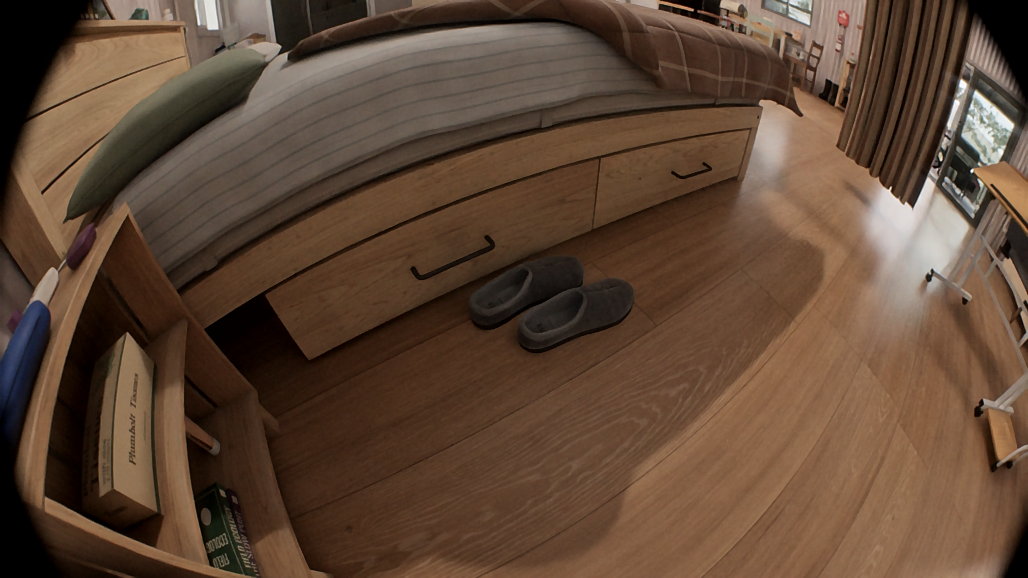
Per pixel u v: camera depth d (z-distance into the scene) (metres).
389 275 0.693
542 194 0.772
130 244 0.251
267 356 0.744
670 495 0.568
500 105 0.554
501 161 0.660
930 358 0.681
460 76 0.480
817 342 0.756
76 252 0.135
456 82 0.486
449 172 0.617
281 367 0.727
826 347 0.745
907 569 0.305
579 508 0.564
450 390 0.706
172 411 0.282
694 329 0.790
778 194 1.197
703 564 0.477
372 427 0.652
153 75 0.445
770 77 0.799
